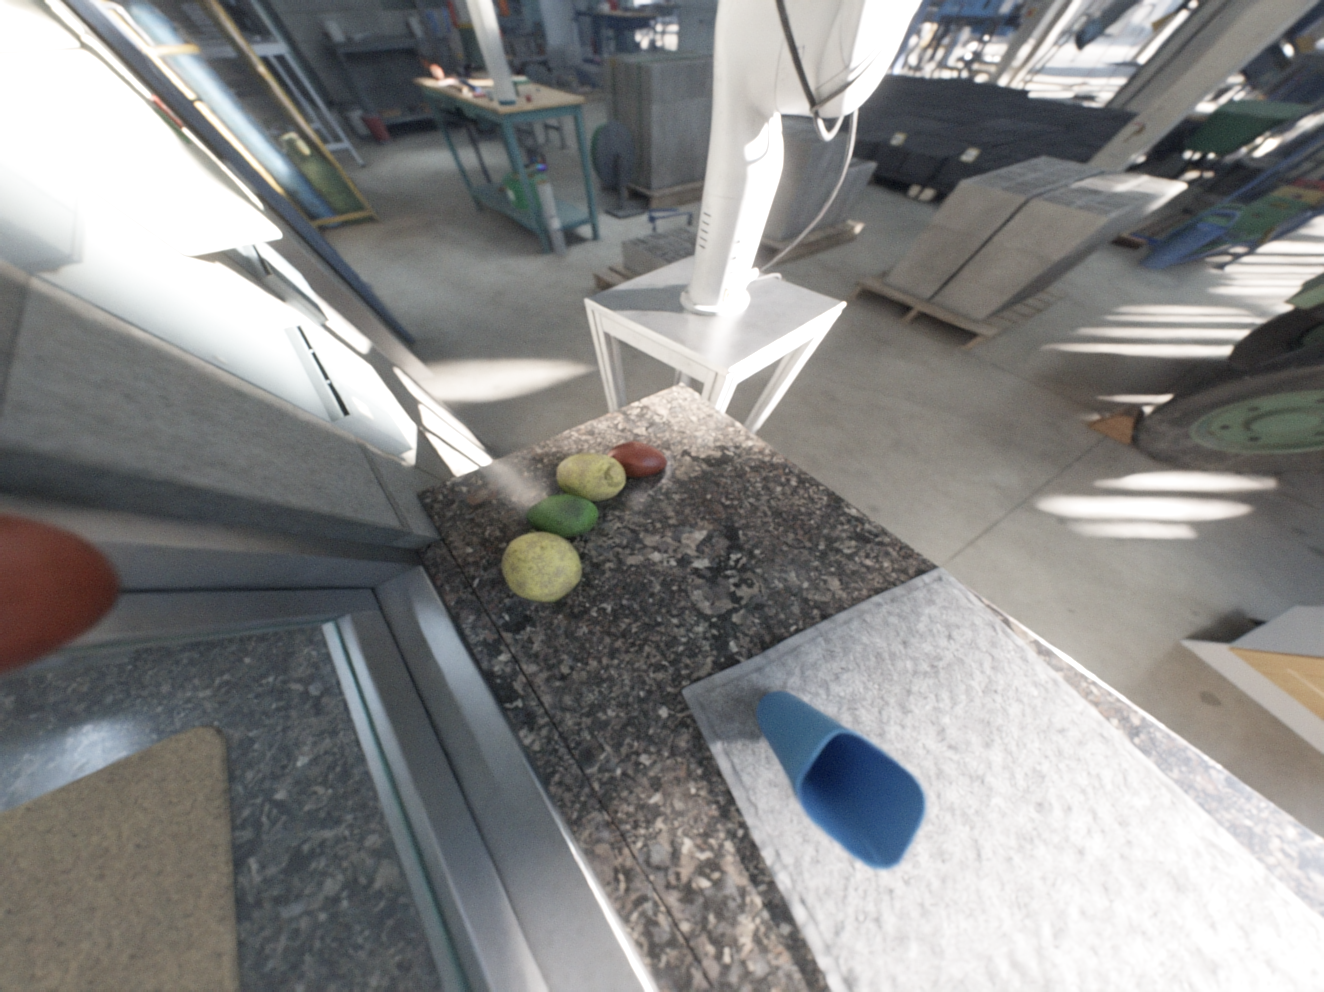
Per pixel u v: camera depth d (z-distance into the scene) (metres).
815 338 0.555
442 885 0.178
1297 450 1.195
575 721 0.250
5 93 0.221
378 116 3.905
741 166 0.321
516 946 0.182
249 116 2.202
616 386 0.721
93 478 0.128
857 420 1.619
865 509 1.357
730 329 0.469
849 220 2.577
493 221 2.892
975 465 1.472
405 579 0.301
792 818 0.217
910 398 1.699
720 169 0.330
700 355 0.439
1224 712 0.986
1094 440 1.545
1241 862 0.206
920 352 1.898
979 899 0.198
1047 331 1.999
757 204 0.355
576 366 1.846
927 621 0.282
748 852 0.213
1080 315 2.087
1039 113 3.607
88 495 0.132
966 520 1.328
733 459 0.381
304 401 0.299
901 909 0.196
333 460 0.271
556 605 0.295
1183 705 0.996
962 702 0.251
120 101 0.242
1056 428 1.586
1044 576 1.206
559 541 0.267
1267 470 1.266
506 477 0.369
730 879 0.206
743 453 0.385
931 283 1.871
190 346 0.221
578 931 0.191
